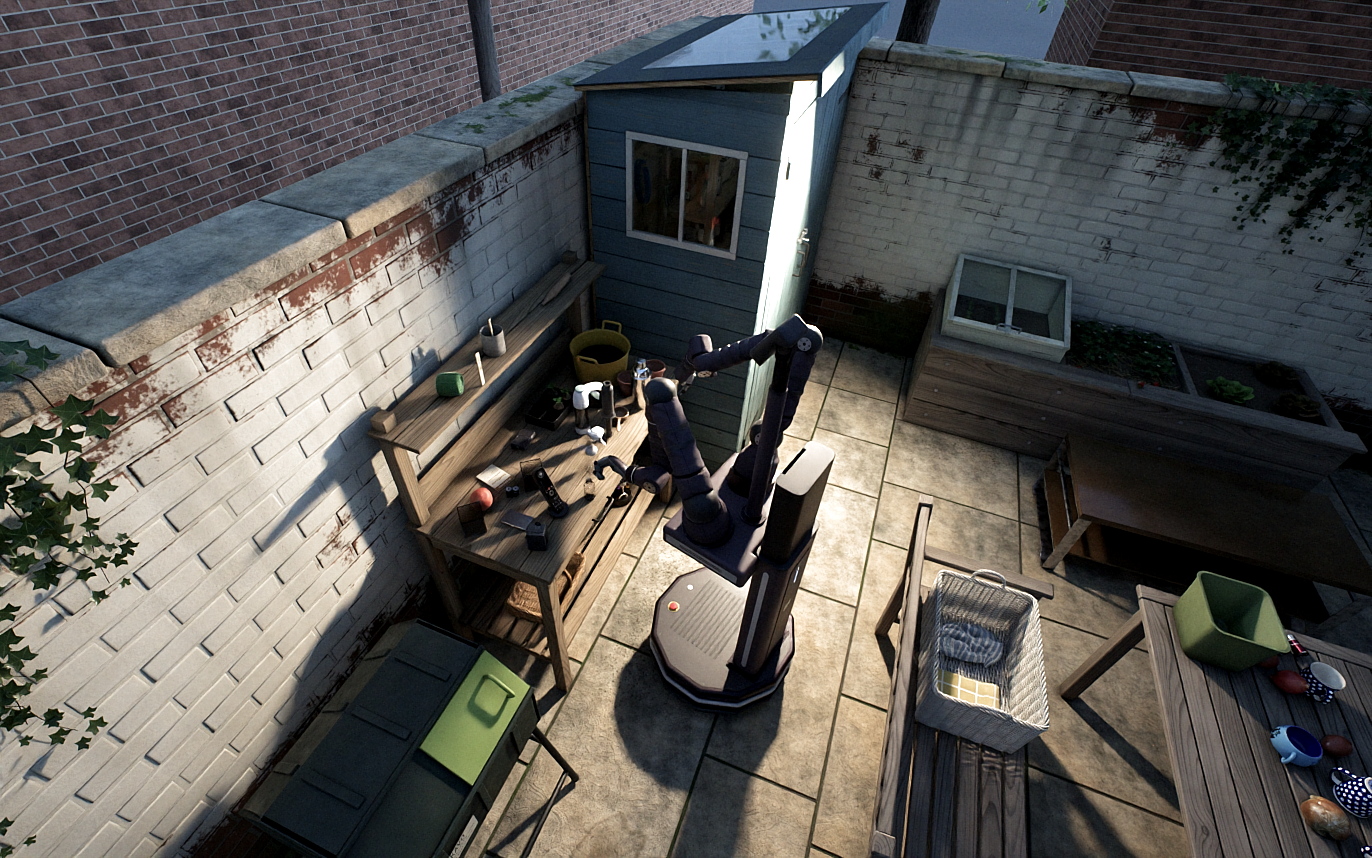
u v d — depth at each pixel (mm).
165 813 1563
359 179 1700
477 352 1909
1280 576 3020
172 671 1464
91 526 1183
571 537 2102
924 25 4826
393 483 2040
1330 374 3601
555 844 2186
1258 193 3198
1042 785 2413
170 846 1603
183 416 1315
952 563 2388
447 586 2374
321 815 1371
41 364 1022
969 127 3479
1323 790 1767
